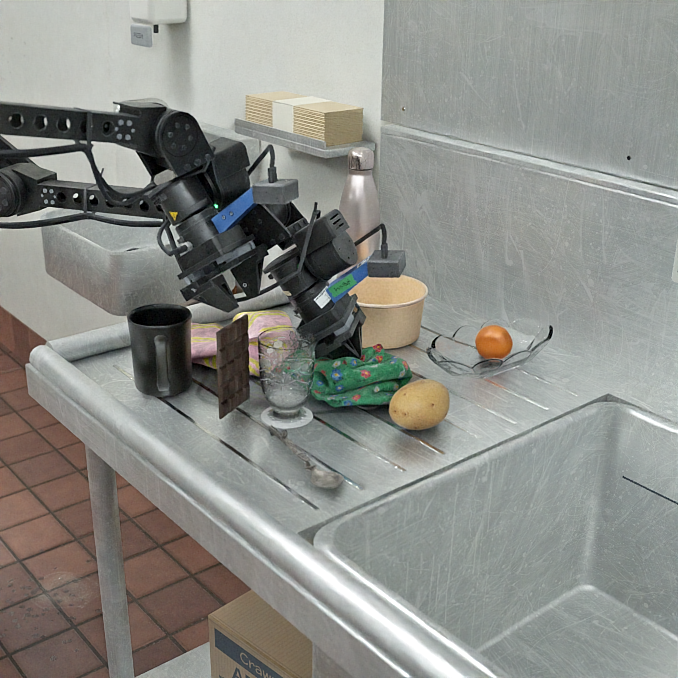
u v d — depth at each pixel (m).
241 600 1.564
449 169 1.551
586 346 1.419
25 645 2.084
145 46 2.074
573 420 1.251
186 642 2.107
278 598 0.943
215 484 1.022
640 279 1.318
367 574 0.939
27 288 3.281
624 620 1.334
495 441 1.189
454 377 1.358
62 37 2.614
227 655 1.521
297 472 1.113
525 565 1.285
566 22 1.347
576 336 1.430
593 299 1.389
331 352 1.289
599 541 1.367
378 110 1.699
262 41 1.914
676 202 1.246
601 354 1.401
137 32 2.084
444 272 1.617
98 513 1.436
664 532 1.276
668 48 1.235
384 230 1.215
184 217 1.158
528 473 1.216
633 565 1.331
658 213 1.271
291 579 0.923
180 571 2.342
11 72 2.950
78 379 1.252
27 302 3.313
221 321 1.534
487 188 1.497
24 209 1.381
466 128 1.543
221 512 0.996
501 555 1.237
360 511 1.041
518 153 1.477
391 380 1.292
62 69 2.660
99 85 2.508
